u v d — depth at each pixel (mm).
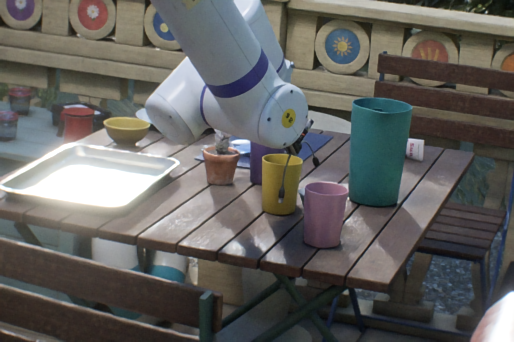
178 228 2042
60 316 1571
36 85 3704
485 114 3163
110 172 2328
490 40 3244
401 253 2008
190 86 1801
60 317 1572
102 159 2408
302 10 3376
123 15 3560
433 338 3426
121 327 1536
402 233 2113
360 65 3369
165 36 3537
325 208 1979
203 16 1580
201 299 1436
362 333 3445
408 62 3215
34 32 3657
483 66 3263
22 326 1601
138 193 2144
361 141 2232
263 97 1692
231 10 1614
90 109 3193
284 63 1943
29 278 1566
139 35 3556
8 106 3616
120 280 1509
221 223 2088
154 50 3538
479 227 3026
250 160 2343
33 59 3643
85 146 2426
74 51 3619
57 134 3224
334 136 2770
